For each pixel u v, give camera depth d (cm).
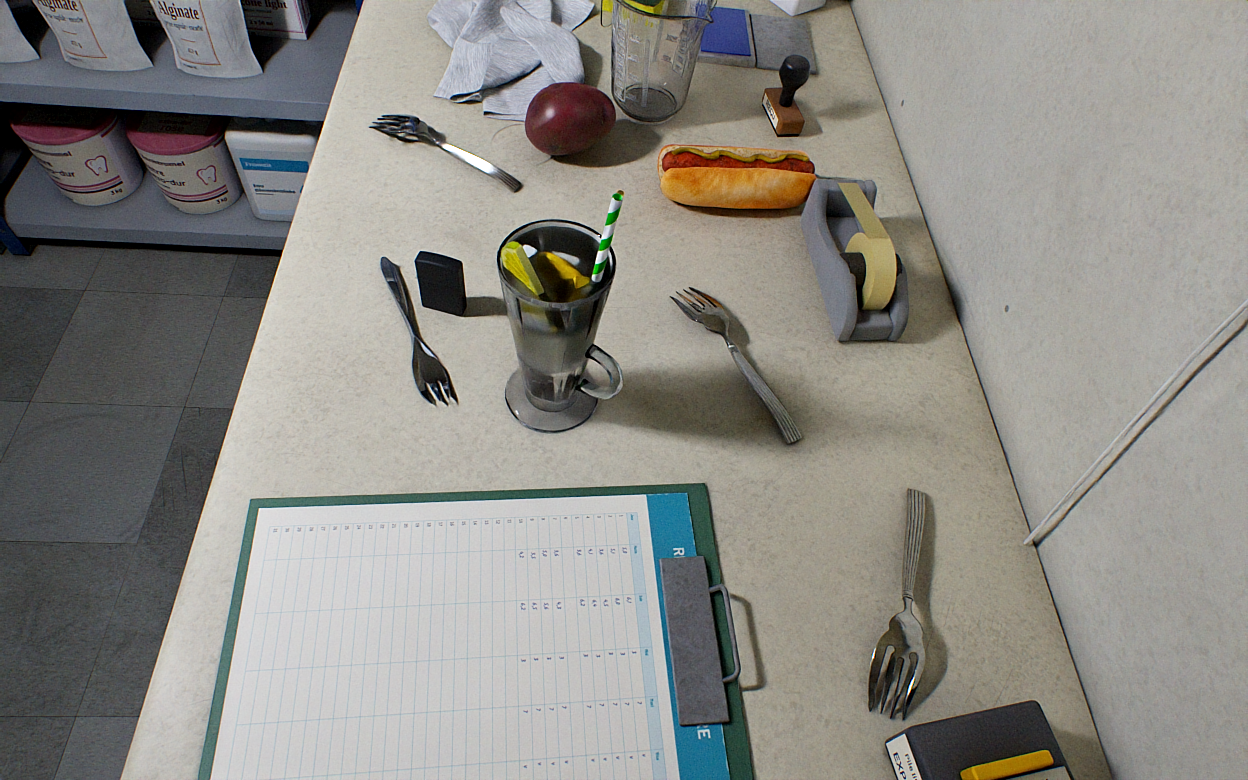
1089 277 53.6
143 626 133.9
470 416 59.7
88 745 122.8
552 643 50.2
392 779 44.8
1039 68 60.0
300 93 147.8
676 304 68.2
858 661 52.0
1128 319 49.7
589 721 47.7
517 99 81.8
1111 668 50.0
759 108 85.7
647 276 69.7
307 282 65.5
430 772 45.2
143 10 152.0
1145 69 49.0
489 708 47.5
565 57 83.6
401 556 52.4
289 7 151.9
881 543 57.1
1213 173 43.5
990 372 65.5
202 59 143.8
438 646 49.3
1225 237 42.6
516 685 48.5
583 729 47.4
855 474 60.3
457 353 62.9
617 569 53.5
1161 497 46.5
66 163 163.2
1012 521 59.3
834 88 89.4
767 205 74.3
